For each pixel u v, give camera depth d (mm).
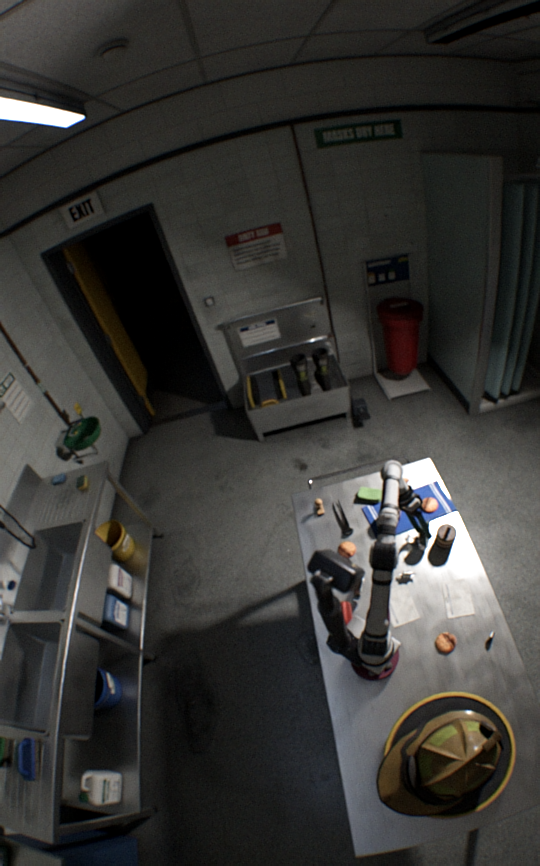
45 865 662
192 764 1504
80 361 3073
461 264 2254
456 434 2783
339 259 2734
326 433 3153
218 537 2641
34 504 2039
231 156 2075
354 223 2522
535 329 2830
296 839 1124
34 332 2434
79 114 1216
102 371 3191
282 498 2767
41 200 2024
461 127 1942
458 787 578
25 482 2036
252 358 3266
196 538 2676
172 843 1153
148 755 1561
